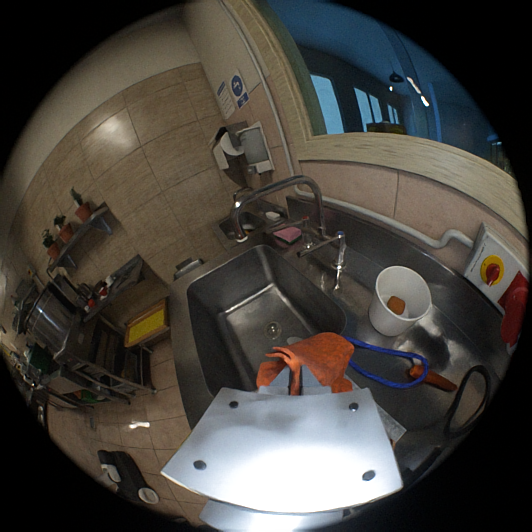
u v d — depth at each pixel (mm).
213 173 927
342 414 50
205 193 976
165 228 962
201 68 412
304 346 263
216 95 597
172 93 472
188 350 366
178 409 808
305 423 51
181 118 618
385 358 208
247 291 757
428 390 98
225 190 1028
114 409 692
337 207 465
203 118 680
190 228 1052
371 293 333
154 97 433
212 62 340
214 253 1243
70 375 358
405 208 241
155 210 868
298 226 678
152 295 1146
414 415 80
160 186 807
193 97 555
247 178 1006
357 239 428
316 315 505
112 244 797
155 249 994
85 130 279
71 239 467
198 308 584
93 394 564
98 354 648
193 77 446
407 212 240
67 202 443
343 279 399
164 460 356
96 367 528
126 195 712
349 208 396
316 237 464
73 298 628
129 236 848
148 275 1053
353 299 343
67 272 614
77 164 377
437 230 177
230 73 363
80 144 314
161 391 949
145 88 350
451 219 132
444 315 180
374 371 200
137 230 862
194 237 1100
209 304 685
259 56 205
